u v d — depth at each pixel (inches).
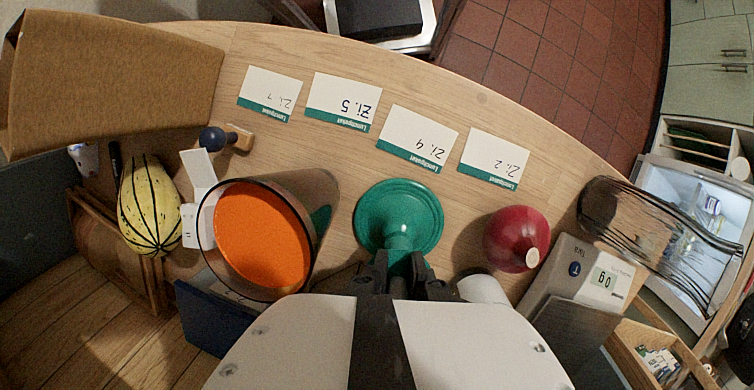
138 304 14.06
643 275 10.59
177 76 7.22
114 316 11.94
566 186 9.68
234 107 10.13
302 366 2.04
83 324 9.62
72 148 9.62
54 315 8.15
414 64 8.83
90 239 10.91
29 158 6.96
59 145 3.42
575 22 28.61
